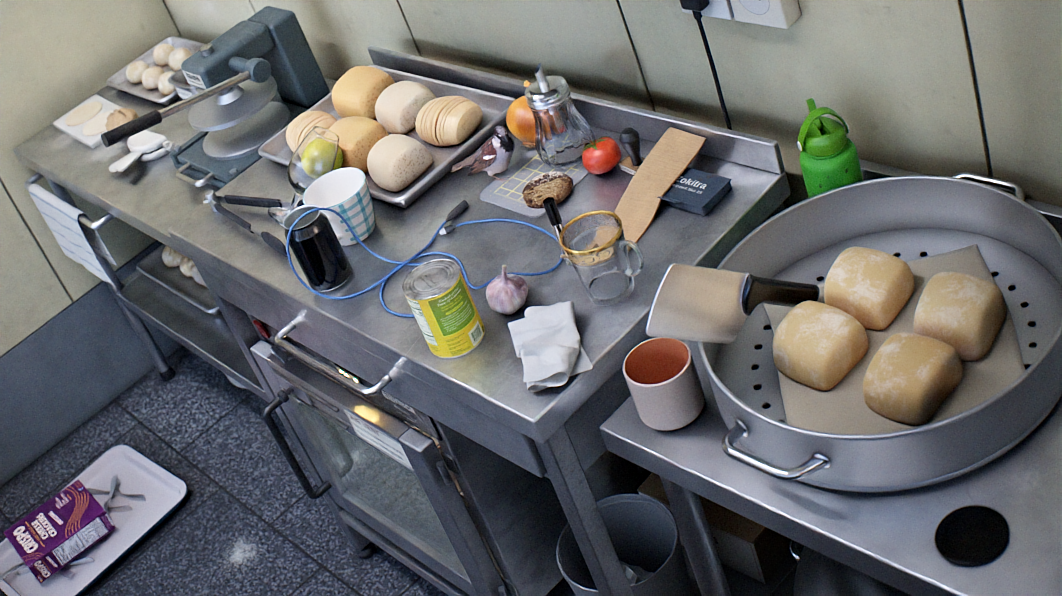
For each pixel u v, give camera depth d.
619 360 1.581
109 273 3.218
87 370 3.317
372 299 1.847
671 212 1.745
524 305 1.703
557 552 1.936
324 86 2.642
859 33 1.572
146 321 3.394
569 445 1.565
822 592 1.575
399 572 2.497
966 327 1.333
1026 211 1.410
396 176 2.040
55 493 3.122
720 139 1.775
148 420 3.240
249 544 2.724
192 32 3.272
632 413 1.526
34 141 3.087
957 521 1.193
